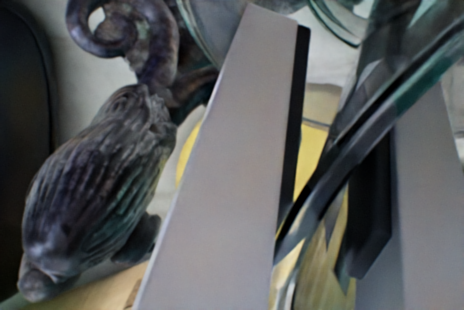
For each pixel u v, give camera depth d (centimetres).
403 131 9.8
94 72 38.7
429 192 9.1
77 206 15.4
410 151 9.5
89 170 15.9
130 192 16.3
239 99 9.2
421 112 10.2
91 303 41.2
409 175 9.2
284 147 8.8
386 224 8.7
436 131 10.0
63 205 15.4
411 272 8.1
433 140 9.9
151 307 6.8
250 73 9.6
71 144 16.7
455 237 8.7
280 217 8.6
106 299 40.7
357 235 9.1
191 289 7.0
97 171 16.0
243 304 7.1
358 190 9.6
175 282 7.0
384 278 8.4
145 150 17.1
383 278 8.5
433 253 8.4
